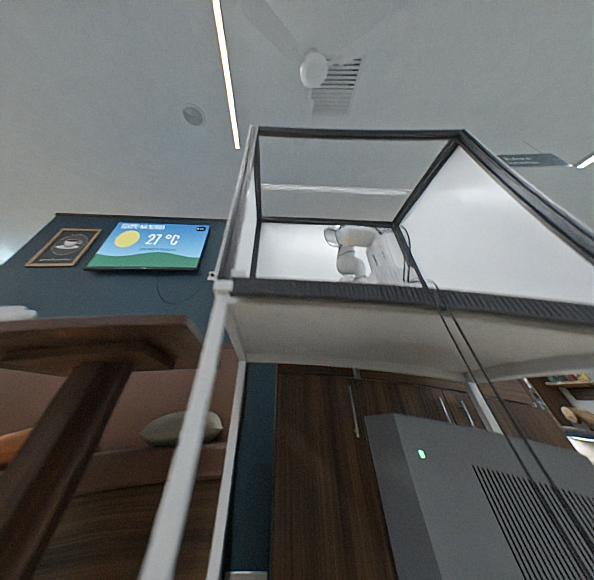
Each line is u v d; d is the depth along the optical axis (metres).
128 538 1.041
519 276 0.971
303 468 1.085
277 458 1.098
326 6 1.702
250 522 1.343
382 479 0.798
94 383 0.926
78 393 0.889
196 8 1.737
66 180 2.974
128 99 2.205
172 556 0.393
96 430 0.884
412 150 2.498
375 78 2.003
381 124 2.287
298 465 1.089
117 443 1.426
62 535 1.058
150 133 2.437
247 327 0.859
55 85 2.180
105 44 1.930
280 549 0.982
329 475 1.078
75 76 2.112
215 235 2.507
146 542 1.033
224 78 2.025
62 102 2.279
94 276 2.173
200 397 0.482
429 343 0.892
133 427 1.458
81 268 2.226
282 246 1.647
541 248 0.910
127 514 1.069
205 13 1.750
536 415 1.265
